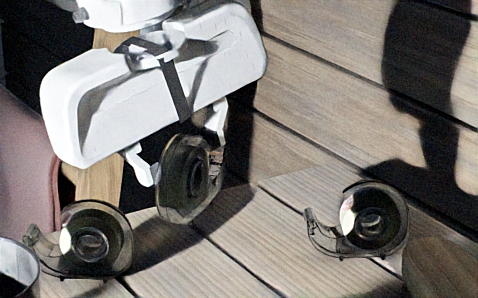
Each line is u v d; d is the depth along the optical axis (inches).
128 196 86.23
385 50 55.01
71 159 34.80
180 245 42.92
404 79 54.20
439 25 51.20
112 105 35.17
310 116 61.94
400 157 55.68
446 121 52.12
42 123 58.17
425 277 36.58
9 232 62.77
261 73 38.19
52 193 55.78
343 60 58.22
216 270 41.08
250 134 68.11
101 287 39.89
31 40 98.54
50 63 94.88
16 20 99.97
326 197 47.01
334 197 47.02
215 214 45.46
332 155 61.24
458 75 50.78
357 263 41.61
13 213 61.47
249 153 68.69
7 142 59.75
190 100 36.74
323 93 60.38
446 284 36.15
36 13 95.31
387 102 55.68
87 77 34.03
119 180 53.17
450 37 50.72
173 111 36.46
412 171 55.07
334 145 60.49
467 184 51.73
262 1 63.86
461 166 51.84
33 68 98.73
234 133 69.80
